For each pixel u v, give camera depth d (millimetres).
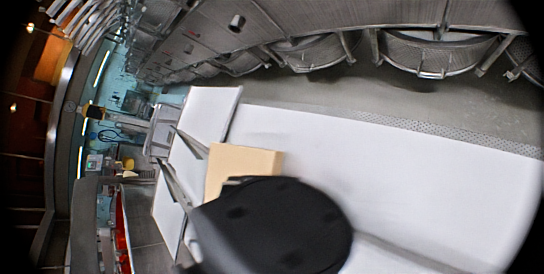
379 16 438
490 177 117
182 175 603
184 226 538
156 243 1411
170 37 1024
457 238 124
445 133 548
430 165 175
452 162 156
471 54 351
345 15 499
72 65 2524
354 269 196
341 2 443
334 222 58
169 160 709
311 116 314
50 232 2025
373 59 738
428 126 605
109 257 1412
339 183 254
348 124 267
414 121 652
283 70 1477
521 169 89
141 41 1094
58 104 2476
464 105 586
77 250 1116
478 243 104
